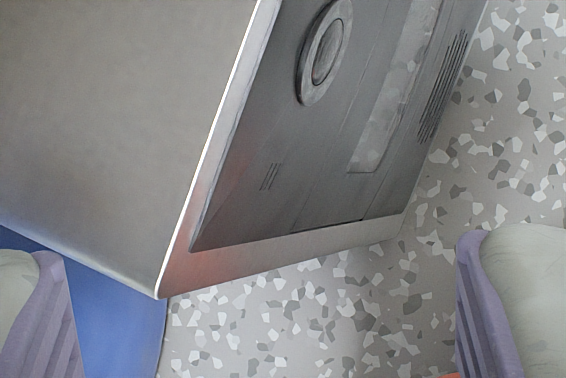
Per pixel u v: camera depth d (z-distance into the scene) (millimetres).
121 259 129
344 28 144
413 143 210
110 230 130
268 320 249
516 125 231
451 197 235
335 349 244
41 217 132
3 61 134
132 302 233
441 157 236
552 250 100
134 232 129
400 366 240
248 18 123
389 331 240
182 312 256
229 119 128
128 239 129
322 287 245
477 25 231
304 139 150
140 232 128
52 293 105
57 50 131
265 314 249
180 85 126
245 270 154
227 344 253
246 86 129
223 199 133
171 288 132
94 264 131
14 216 134
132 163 128
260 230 152
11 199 134
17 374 94
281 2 127
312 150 155
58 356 104
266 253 160
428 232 237
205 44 125
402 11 168
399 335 240
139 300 236
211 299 254
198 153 126
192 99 126
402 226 239
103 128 130
